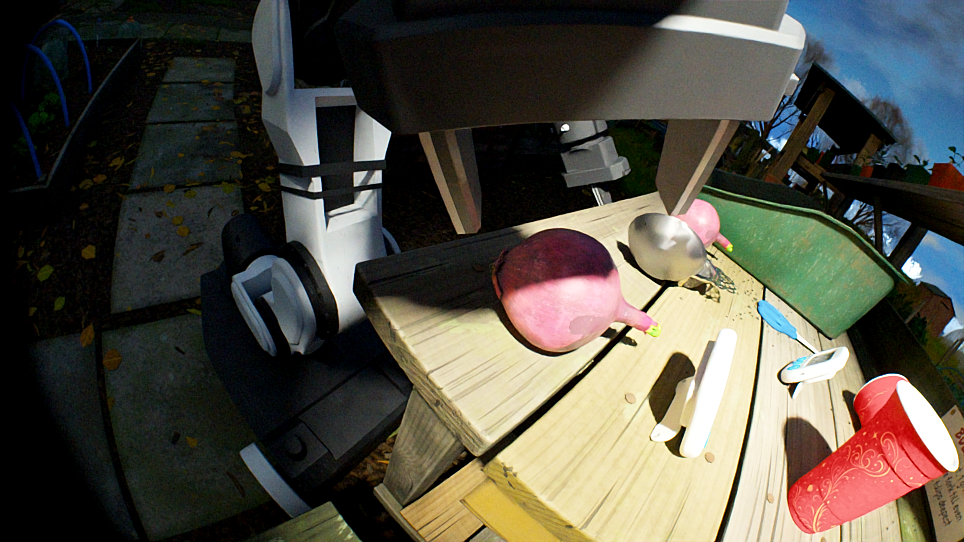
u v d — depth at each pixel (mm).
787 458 180
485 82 61
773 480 157
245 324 536
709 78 66
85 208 320
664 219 301
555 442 142
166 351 393
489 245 258
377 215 403
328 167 317
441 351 158
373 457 601
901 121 19268
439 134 81
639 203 529
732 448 177
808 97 2033
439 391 141
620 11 55
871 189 747
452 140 85
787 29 65
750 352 300
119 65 629
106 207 415
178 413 316
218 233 782
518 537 422
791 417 228
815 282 439
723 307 361
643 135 7135
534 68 60
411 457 292
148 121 773
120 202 482
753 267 496
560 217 358
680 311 310
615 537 103
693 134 109
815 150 1639
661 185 141
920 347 364
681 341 267
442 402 141
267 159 1221
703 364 172
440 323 173
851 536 110
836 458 132
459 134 91
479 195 127
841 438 222
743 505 134
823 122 2217
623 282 307
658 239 300
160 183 684
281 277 313
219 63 1524
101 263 322
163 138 807
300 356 581
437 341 162
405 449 296
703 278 330
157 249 543
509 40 55
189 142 923
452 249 232
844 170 1243
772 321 373
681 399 192
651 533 108
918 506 134
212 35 1755
